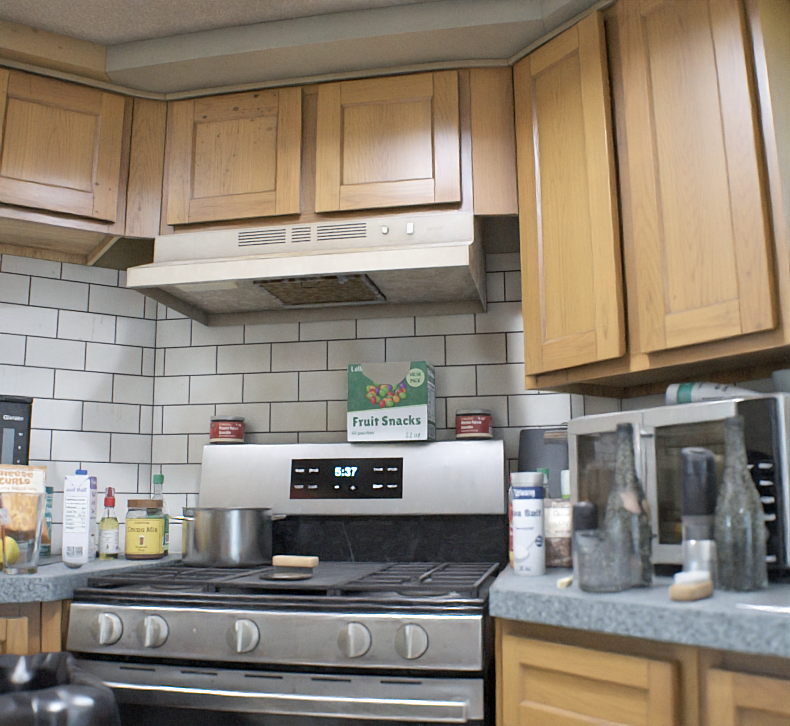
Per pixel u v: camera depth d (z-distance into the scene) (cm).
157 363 225.4
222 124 197.6
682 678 102.4
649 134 150.5
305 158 193.5
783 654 87.9
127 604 146.6
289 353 218.6
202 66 189.5
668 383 181.6
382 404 199.5
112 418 217.0
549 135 173.6
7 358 203.6
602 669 111.0
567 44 169.3
